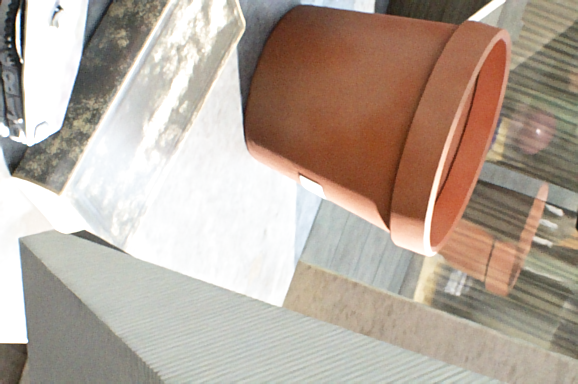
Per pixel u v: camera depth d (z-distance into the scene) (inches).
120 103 16.63
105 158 16.80
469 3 30.87
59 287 1.98
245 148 24.79
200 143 22.32
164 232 22.14
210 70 19.34
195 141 22.05
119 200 17.74
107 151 16.78
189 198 22.76
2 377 34.79
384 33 23.32
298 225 30.61
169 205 21.92
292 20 23.93
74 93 16.38
